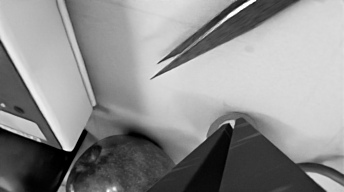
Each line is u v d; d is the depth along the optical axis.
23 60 0.152
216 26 0.143
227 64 0.175
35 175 0.287
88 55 0.210
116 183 0.229
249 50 0.162
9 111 0.202
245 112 0.204
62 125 0.205
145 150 0.249
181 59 0.164
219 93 0.197
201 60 0.179
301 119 0.191
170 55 0.180
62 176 0.294
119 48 0.194
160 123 0.250
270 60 0.163
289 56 0.156
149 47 0.185
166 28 0.169
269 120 0.202
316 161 0.222
